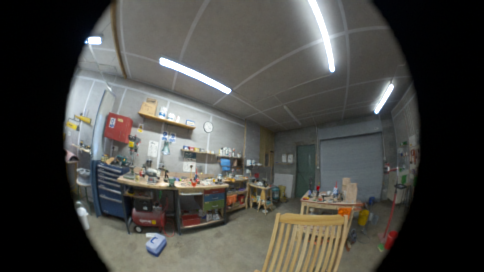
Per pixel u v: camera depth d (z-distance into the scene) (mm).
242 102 2547
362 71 743
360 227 701
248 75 1638
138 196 902
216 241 1292
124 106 1163
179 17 596
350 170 2091
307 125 3579
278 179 4193
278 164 4422
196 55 1204
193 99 2378
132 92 1284
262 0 507
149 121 1607
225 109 2977
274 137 4834
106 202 472
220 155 2658
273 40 958
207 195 1699
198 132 2422
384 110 1041
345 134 2273
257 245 1261
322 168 2885
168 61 1129
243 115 3320
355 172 1927
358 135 2025
